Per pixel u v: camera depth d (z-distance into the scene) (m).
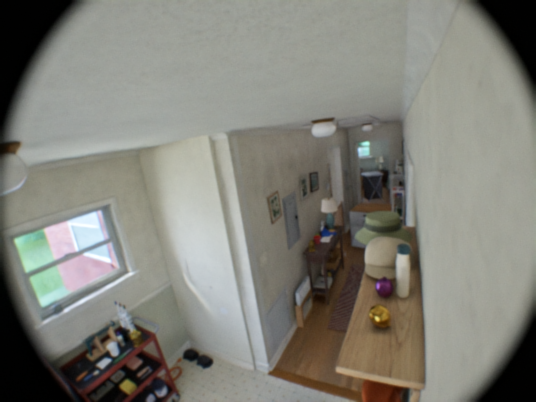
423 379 0.471
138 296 2.417
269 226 2.565
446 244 0.343
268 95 0.734
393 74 0.635
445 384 0.267
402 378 0.486
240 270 2.292
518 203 0.116
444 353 0.304
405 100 1.217
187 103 0.670
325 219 4.394
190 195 2.268
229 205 2.146
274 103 0.899
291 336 2.954
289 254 3.000
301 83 0.633
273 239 2.640
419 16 0.267
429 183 0.562
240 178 2.122
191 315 2.790
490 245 0.161
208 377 2.498
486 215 0.171
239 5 0.231
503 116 0.129
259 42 0.335
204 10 0.229
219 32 0.285
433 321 0.444
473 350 0.178
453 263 0.290
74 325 1.842
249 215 2.236
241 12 0.246
